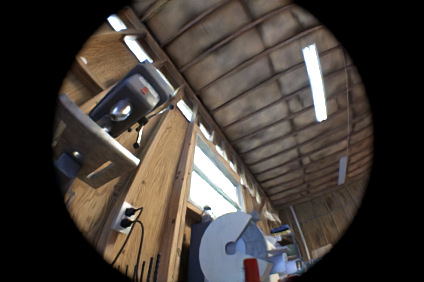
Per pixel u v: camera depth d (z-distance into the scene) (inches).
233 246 11.68
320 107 77.69
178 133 55.82
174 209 33.85
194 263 26.96
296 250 74.36
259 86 82.74
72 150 8.47
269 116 96.82
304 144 111.30
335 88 83.04
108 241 17.44
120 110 13.19
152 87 17.64
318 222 142.89
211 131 89.79
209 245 12.54
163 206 34.09
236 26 65.20
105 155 8.73
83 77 26.17
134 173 28.32
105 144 8.14
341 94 83.99
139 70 16.56
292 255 75.02
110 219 20.99
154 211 31.14
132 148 33.51
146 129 40.77
